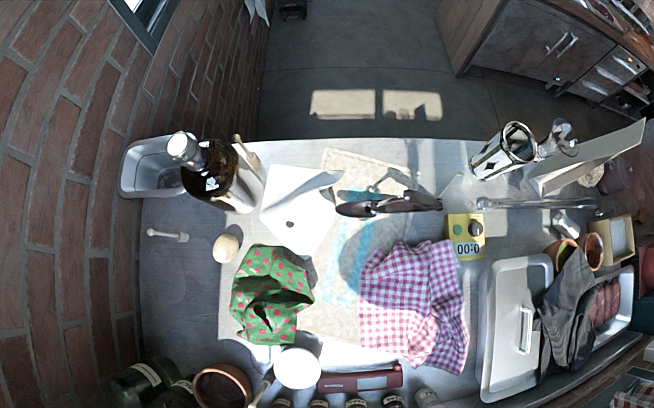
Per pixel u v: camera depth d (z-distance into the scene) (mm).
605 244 363
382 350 384
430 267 382
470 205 445
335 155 462
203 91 776
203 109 789
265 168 464
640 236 1262
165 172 466
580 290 336
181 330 405
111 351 326
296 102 1494
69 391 192
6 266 146
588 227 422
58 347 206
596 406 189
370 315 405
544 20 842
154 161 432
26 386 115
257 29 1344
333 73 1535
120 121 402
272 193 452
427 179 456
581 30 786
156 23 451
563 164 356
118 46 348
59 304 236
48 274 224
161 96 542
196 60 696
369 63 1551
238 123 1147
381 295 399
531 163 461
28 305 172
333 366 393
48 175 235
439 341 382
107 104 357
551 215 437
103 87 336
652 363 169
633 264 543
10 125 150
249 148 472
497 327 340
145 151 393
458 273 421
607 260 353
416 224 440
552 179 400
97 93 324
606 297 366
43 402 131
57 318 224
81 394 214
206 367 354
